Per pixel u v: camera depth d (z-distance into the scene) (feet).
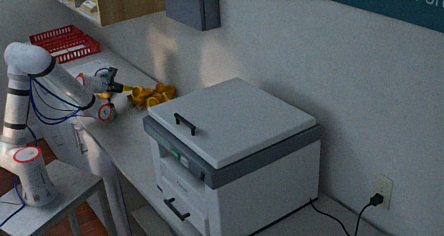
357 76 4.501
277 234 4.903
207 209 4.686
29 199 6.077
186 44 7.249
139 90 7.751
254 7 5.521
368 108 4.511
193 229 5.061
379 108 4.388
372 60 4.273
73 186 6.477
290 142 4.684
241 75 6.236
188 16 6.288
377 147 4.569
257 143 4.462
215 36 6.465
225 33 6.230
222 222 4.546
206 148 4.442
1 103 11.693
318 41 4.804
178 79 7.886
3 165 6.162
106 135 6.950
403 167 4.351
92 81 7.017
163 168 5.350
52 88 8.595
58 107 8.962
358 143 4.783
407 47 3.888
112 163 6.862
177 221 5.191
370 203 4.623
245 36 5.870
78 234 7.745
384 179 4.594
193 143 4.538
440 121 3.830
